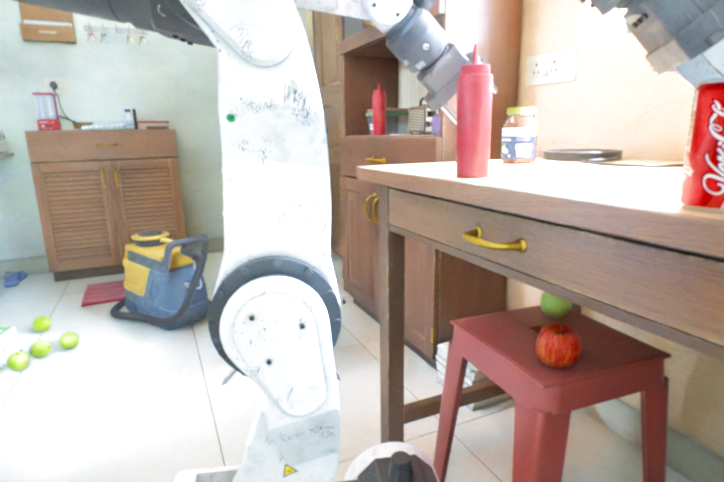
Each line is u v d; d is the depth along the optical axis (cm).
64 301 238.7
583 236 55.1
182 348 184.1
